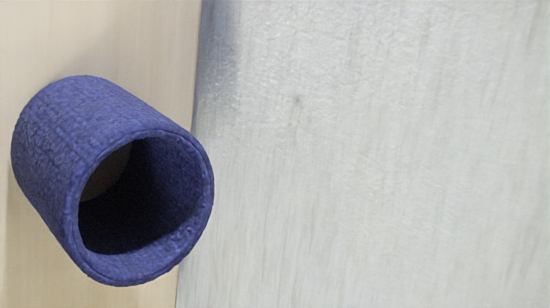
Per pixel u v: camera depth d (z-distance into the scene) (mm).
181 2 328
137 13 315
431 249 241
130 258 278
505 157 211
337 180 281
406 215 249
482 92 216
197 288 397
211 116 365
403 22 242
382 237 261
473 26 217
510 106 208
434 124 234
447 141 230
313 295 302
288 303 319
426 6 233
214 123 363
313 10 285
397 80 247
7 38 281
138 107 266
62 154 248
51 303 337
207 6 359
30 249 320
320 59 283
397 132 250
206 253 384
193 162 270
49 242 325
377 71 256
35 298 330
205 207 278
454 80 225
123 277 263
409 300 252
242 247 350
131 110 260
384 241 260
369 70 259
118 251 283
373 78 258
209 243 380
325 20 279
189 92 348
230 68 345
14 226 310
